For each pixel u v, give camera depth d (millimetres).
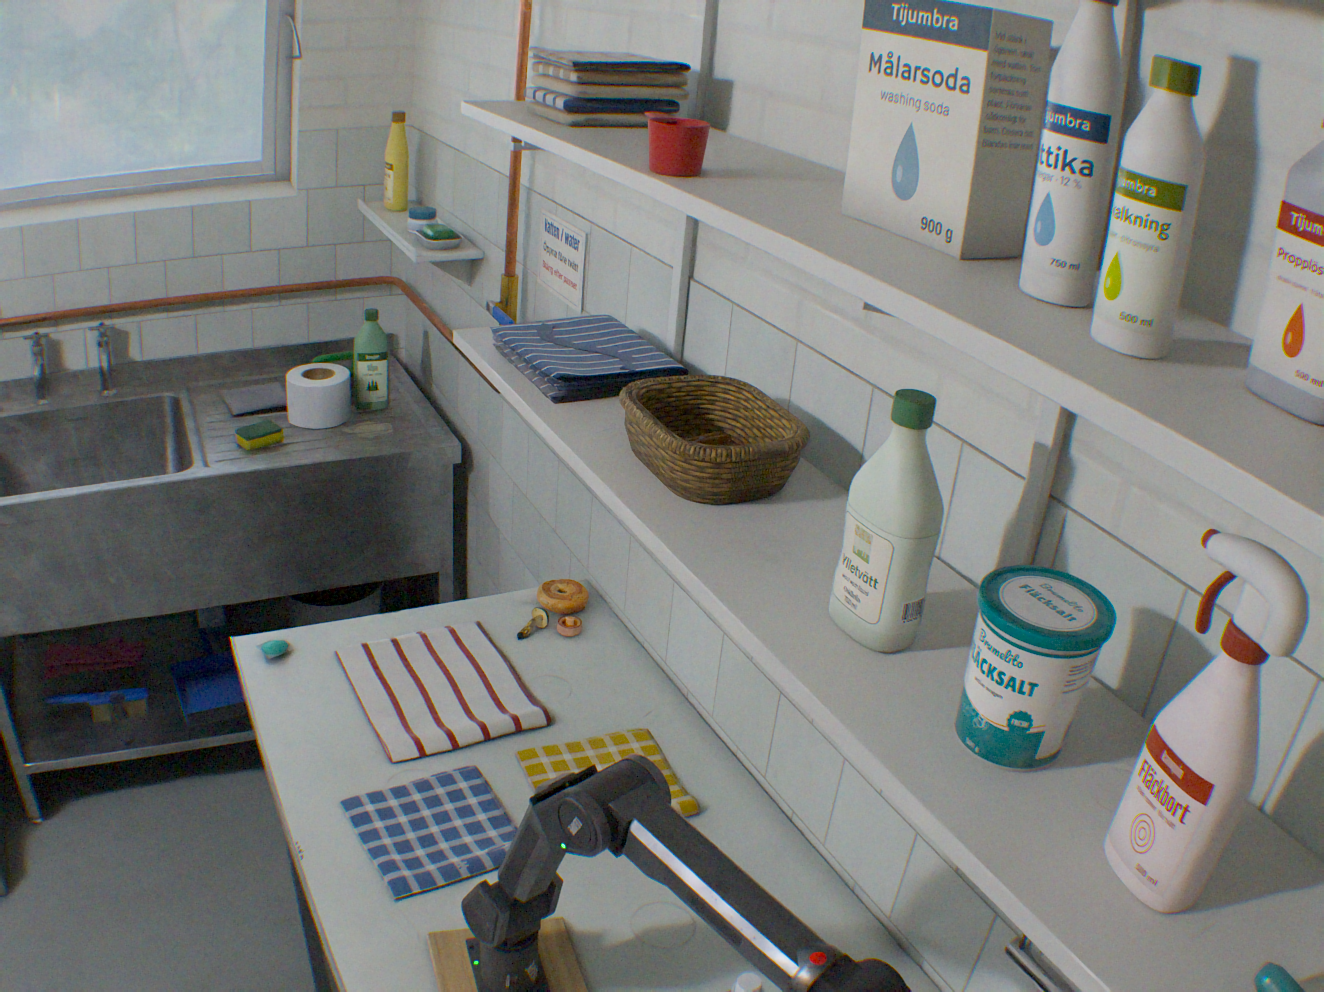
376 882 1292
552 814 918
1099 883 697
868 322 1209
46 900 2166
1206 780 623
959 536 1111
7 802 2427
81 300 2515
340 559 2475
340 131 2659
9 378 2489
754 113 1349
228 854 2429
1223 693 620
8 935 2039
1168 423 550
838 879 1367
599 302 1821
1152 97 606
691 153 1030
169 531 2251
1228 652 616
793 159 1213
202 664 2737
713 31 1404
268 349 2797
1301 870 697
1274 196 721
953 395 1100
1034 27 780
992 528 1065
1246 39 711
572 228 1873
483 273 2328
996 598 798
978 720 813
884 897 1292
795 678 912
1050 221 724
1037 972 699
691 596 1660
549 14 1876
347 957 1173
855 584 953
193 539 2285
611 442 1313
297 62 2570
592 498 1948
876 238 873
